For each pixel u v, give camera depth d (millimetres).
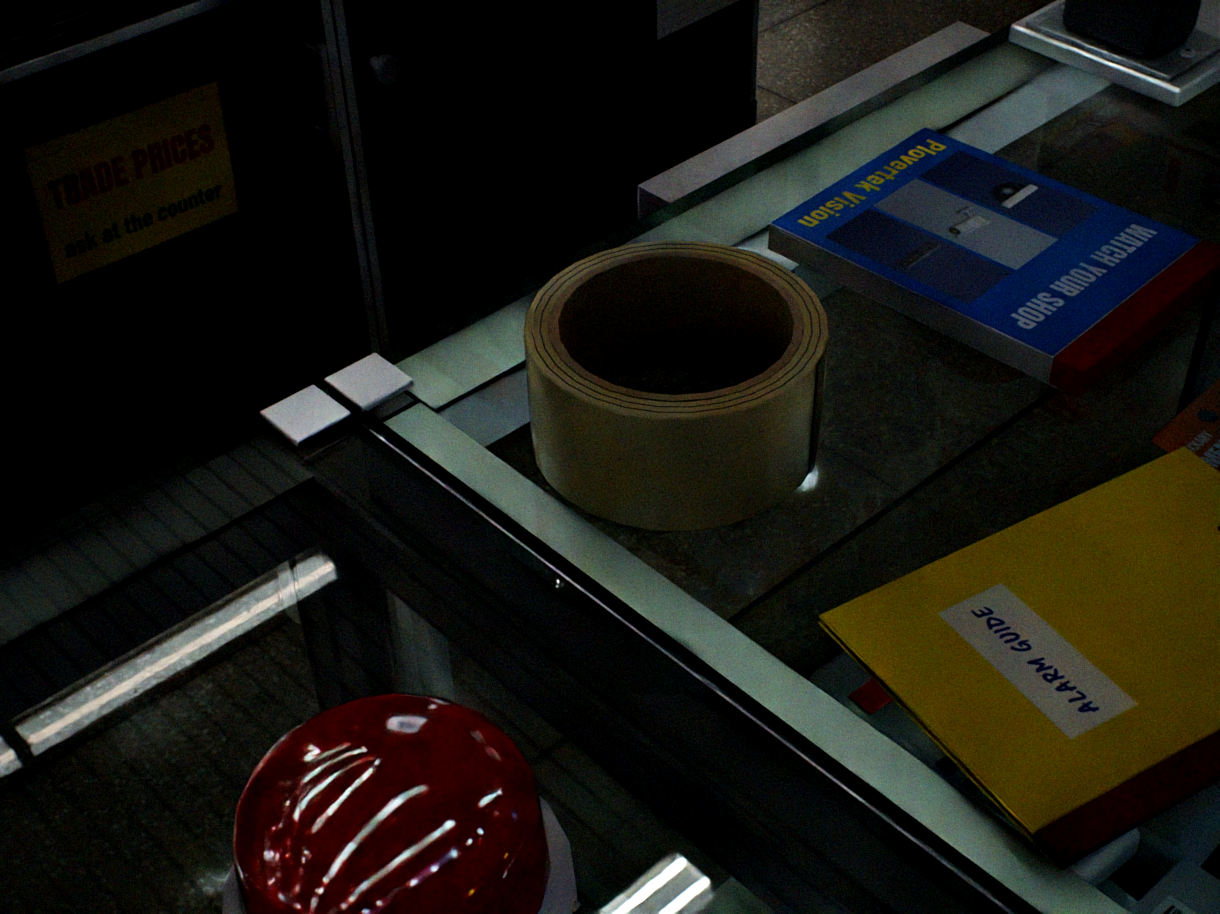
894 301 626
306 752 376
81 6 1590
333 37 1763
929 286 618
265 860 366
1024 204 659
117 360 1771
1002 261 630
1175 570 516
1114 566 518
